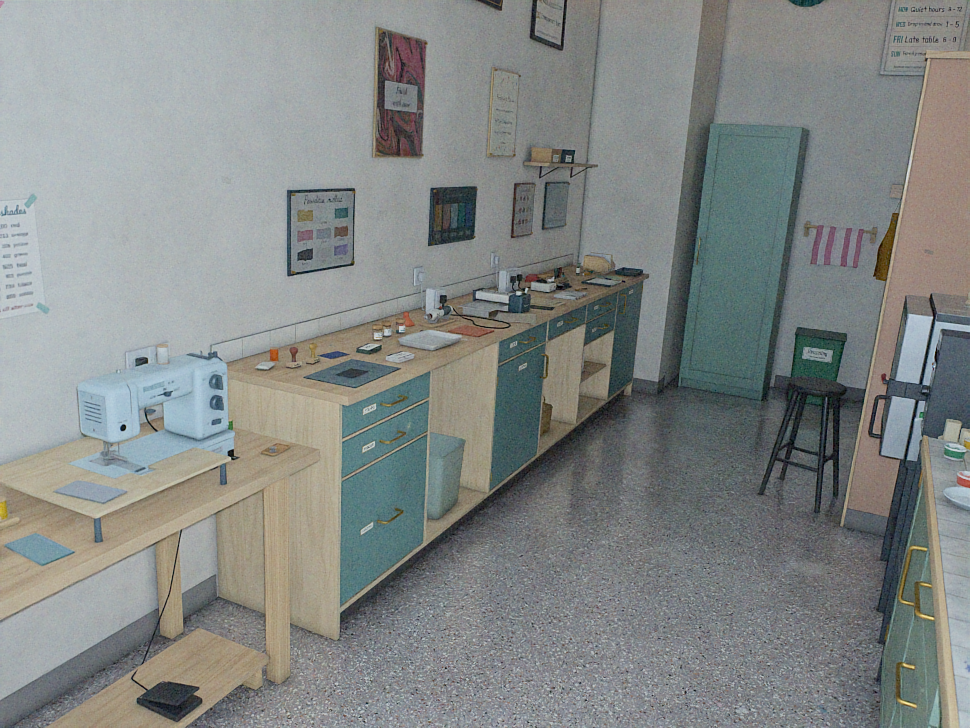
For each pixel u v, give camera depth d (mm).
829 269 6088
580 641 2935
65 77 2166
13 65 2034
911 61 5566
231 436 2360
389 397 2898
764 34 5945
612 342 5324
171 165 2537
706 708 2614
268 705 2505
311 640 2844
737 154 5740
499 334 3594
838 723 2577
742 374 6050
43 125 2134
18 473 1996
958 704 1265
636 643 2943
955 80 3409
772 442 5158
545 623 3034
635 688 2692
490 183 4556
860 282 6013
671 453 4859
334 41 3140
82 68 2207
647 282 5889
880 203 5844
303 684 2612
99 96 2268
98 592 2560
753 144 5679
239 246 2867
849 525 3984
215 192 2721
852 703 2678
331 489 2714
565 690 2662
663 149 5640
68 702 2459
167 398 2158
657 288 5866
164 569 2735
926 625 1871
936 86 3444
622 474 4495
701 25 5399
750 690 2716
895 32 5571
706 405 5852
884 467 3860
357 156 3400
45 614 2395
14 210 2101
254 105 2815
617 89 5692
